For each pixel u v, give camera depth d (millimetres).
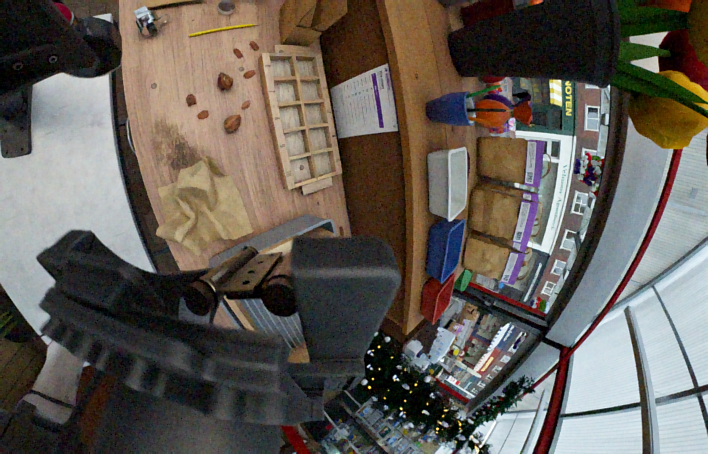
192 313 89
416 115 342
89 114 145
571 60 161
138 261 276
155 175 283
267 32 317
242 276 113
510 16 202
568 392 679
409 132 340
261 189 445
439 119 345
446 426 910
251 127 387
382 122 385
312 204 542
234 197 403
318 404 69
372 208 527
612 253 653
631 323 420
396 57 276
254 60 331
